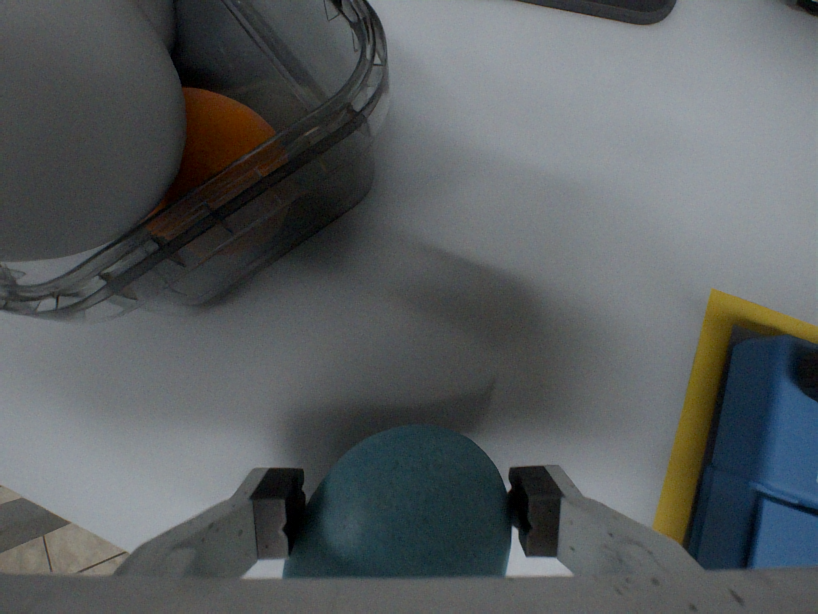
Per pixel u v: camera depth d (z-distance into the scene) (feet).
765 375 0.397
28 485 0.457
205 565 0.254
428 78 0.559
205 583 0.181
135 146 0.228
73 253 0.253
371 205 0.520
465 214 0.513
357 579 0.185
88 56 0.195
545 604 0.166
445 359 0.475
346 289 0.497
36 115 0.179
